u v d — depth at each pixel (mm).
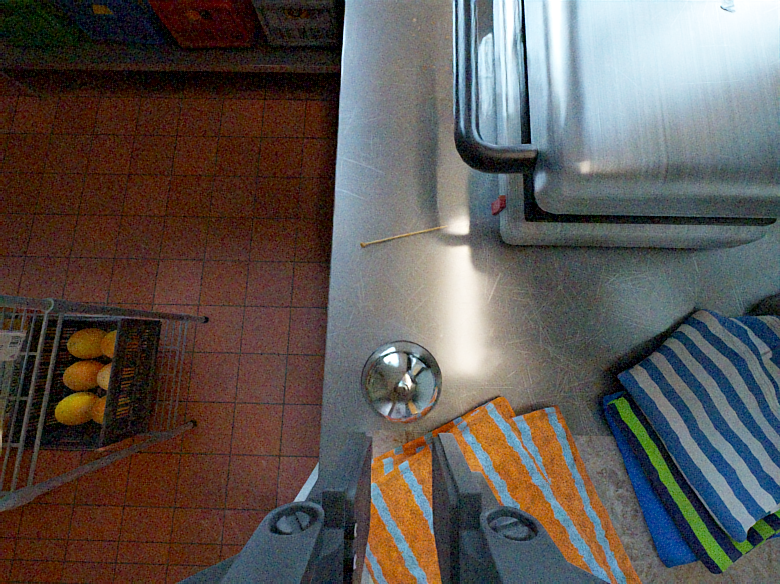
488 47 364
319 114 1353
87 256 1264
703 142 191
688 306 315
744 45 201
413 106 353
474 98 237
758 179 190
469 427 280
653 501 275
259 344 1203
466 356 310
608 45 202
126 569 1088
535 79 231
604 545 263
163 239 1272
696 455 264
